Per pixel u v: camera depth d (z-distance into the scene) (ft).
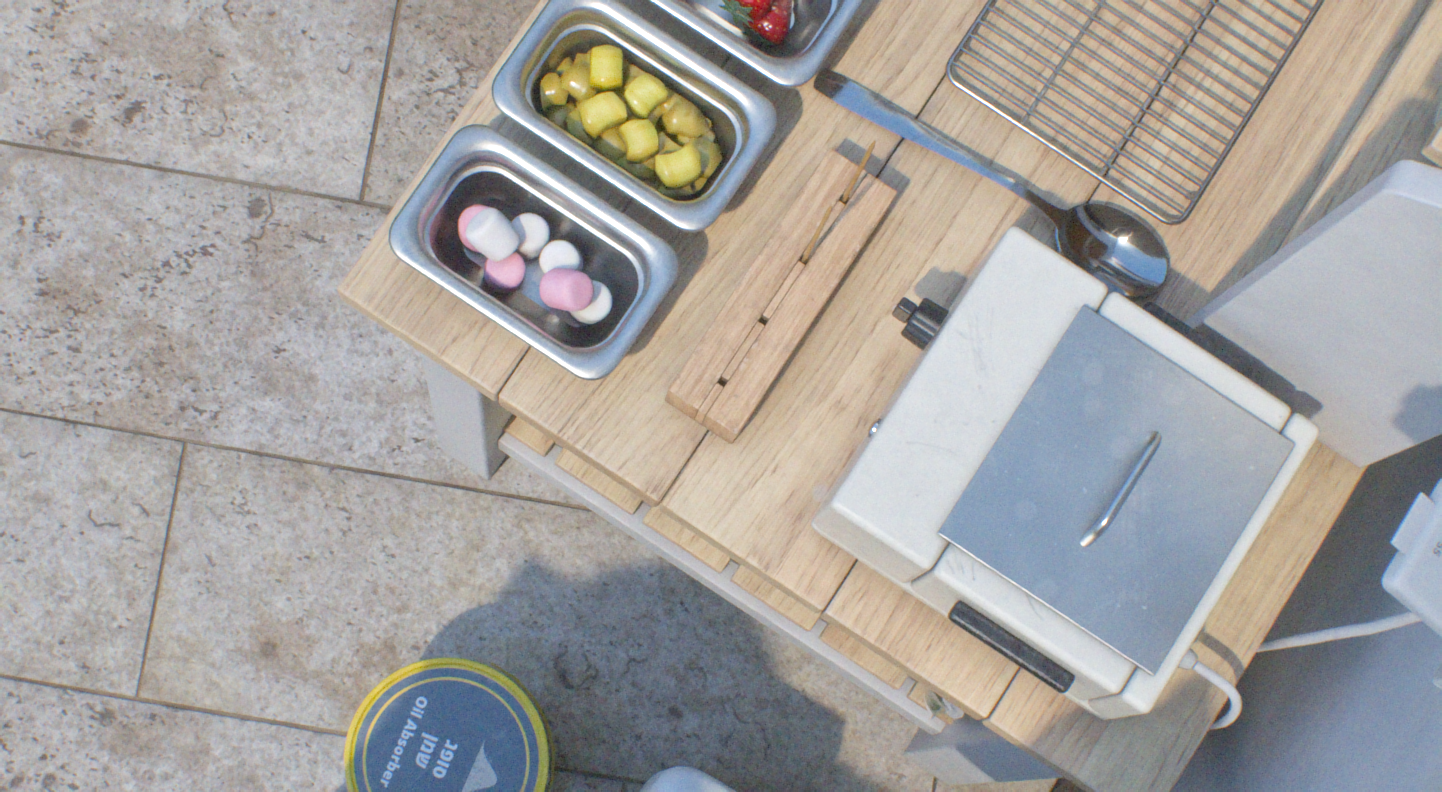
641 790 7.866
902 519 5.154
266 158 8.289
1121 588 5.147
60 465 8.075
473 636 8.089
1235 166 5.783
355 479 8.141
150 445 8.108
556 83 5.594
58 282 8.171
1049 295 5.253
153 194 8.241
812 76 5.521
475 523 8.148
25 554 8.022
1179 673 5.585
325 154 8.306
